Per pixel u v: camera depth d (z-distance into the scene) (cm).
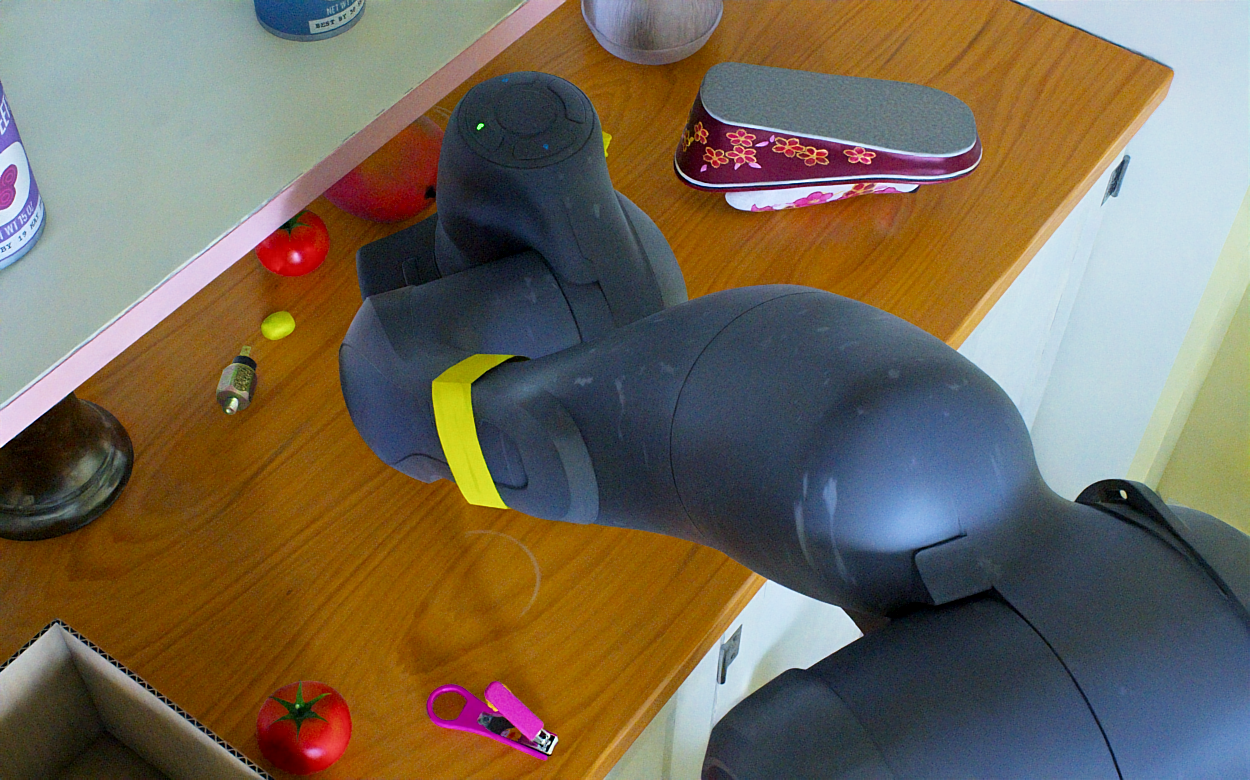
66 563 111.5
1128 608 51.3
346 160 93.9
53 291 85.4
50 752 99.1
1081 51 147.9
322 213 133.5
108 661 91.9
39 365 82.2
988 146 139.6
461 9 100.9
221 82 96.3
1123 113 142.5
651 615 109.3
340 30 99.0
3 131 82.3
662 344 63.7
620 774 118.2
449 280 83.5
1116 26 147.9
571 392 66.0
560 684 105.9
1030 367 173.0
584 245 82.6
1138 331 169.1
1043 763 48.3
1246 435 185.2
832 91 130.5
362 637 108.0
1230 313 171.5
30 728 96.2
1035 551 53.5
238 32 99.3
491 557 112.2
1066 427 184.7
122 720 98.7
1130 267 164.4
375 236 131.9
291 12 97.1
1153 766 49.1
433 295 82.3
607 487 65.8
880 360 54.4
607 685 105.9
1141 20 145.9
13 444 108.4
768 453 55.1
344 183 127.7
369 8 100.9
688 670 108.9
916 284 129.1
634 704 105.1
